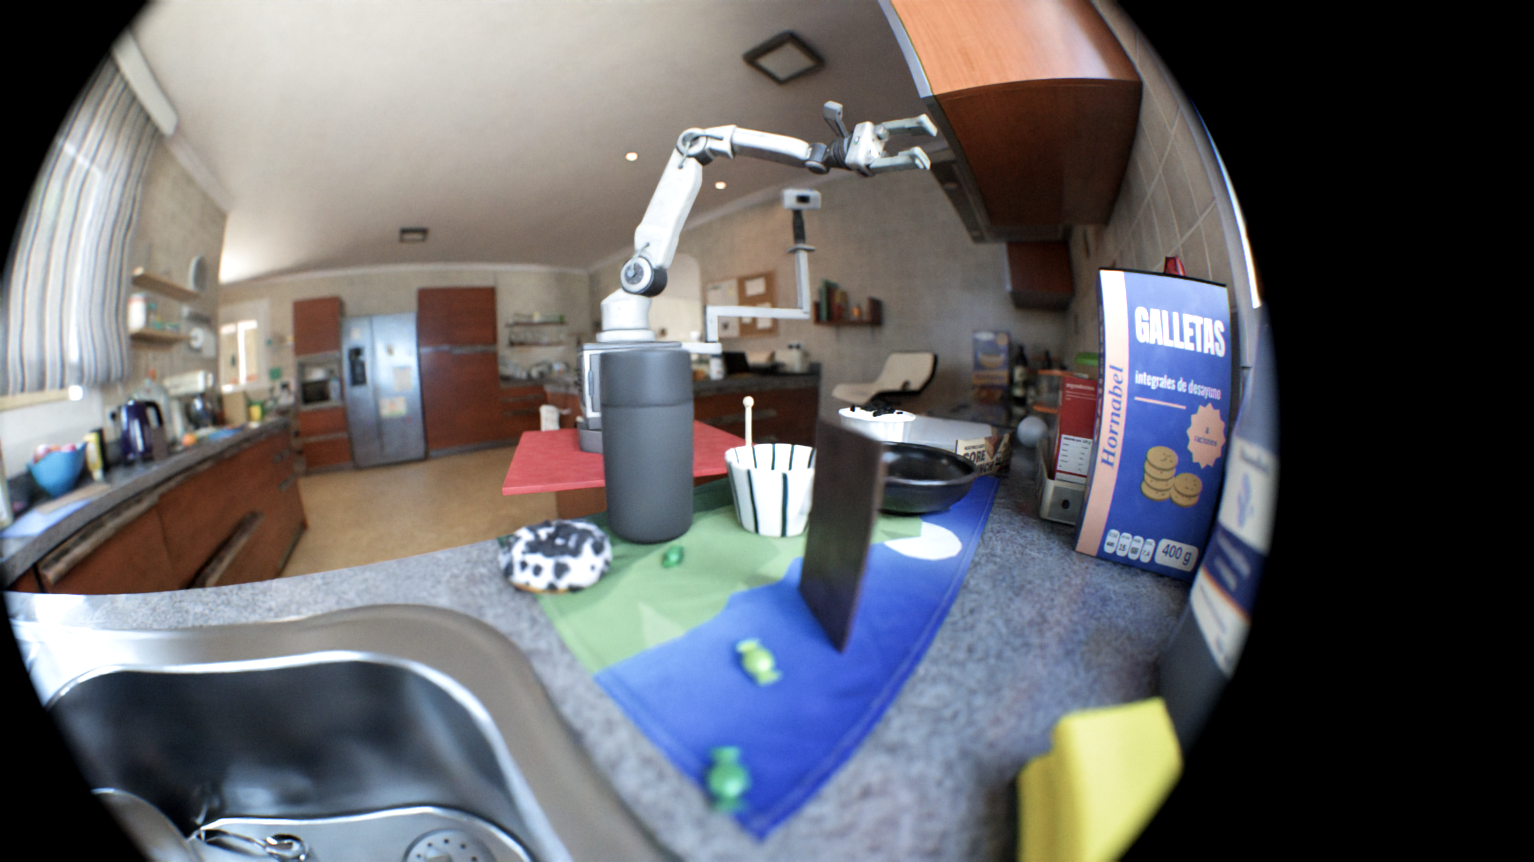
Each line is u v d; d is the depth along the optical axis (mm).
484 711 142
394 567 274
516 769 112
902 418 422
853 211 2282
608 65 1330
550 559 245
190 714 87
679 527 316
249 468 1329
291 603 199
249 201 1583
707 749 124
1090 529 168
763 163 2349
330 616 191
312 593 217
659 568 281
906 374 1823
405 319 3839
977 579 200
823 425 203
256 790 102
